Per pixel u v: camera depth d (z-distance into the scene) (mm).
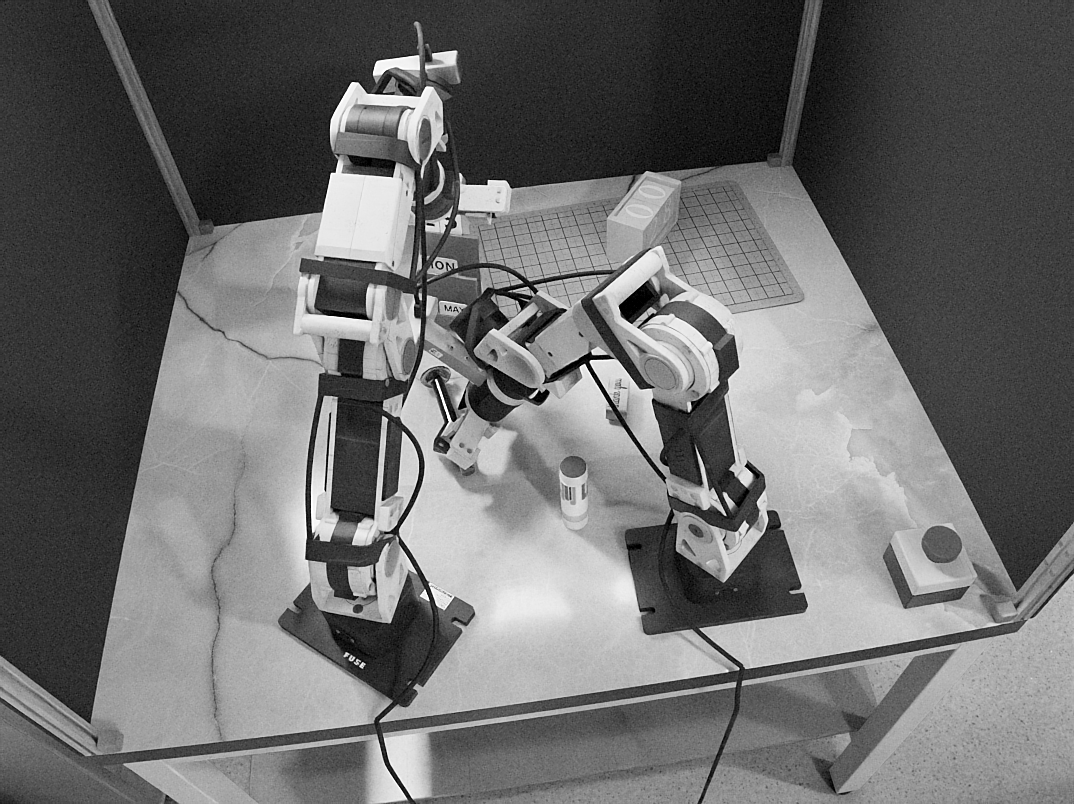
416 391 1136
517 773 1273
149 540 1004
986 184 869
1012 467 891
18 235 845
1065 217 750
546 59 1239
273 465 1068
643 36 1230
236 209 1366
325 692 877
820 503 996
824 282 1235
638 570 941
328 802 1256
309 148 1300
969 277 929
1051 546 836
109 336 1035
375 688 873
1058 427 803
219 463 1074
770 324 1185
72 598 865
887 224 1108
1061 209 754
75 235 973
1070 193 738
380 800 1255
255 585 960
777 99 1339
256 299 1267
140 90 1170
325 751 1306
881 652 894
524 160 1370
